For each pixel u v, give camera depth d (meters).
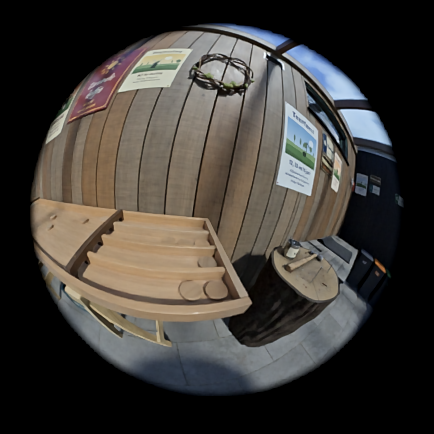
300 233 0.877
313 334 0.338
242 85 0.372
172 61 0.211
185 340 0.430
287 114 0.481
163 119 0.373
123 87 0.207
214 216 0.593
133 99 0.281
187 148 0.452
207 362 0.274
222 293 0.216
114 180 0.401
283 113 0.479
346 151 0.854
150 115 0.348
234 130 0.469
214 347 0.408
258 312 0.397
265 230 0.724
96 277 0.140
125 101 0.263
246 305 0.170
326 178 0.770
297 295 0.263
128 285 0.173
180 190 0.508
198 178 0.527
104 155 0.337
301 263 0.399
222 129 0.456
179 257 0.318
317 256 0.462
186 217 0.502
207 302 0.198
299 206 0.750
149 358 0.184
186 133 0.427
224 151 0.496
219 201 0.573
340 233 1.494
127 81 0.195
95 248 0.213
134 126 0.342
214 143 0.472
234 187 0.569
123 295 0.144
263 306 0.383
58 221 0.168
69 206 0.274
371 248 0.637
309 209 0.809
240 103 0.418
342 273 0.420
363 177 0.903
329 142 0.643
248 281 0.899
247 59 0.269
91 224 0.295
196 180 0.512
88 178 0.334
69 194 0.292
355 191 1.152
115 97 0.225
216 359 0.305
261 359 0.273
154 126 0.374
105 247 0.239
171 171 0.469
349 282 0.776
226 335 0.518
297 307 0.252
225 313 0.164
